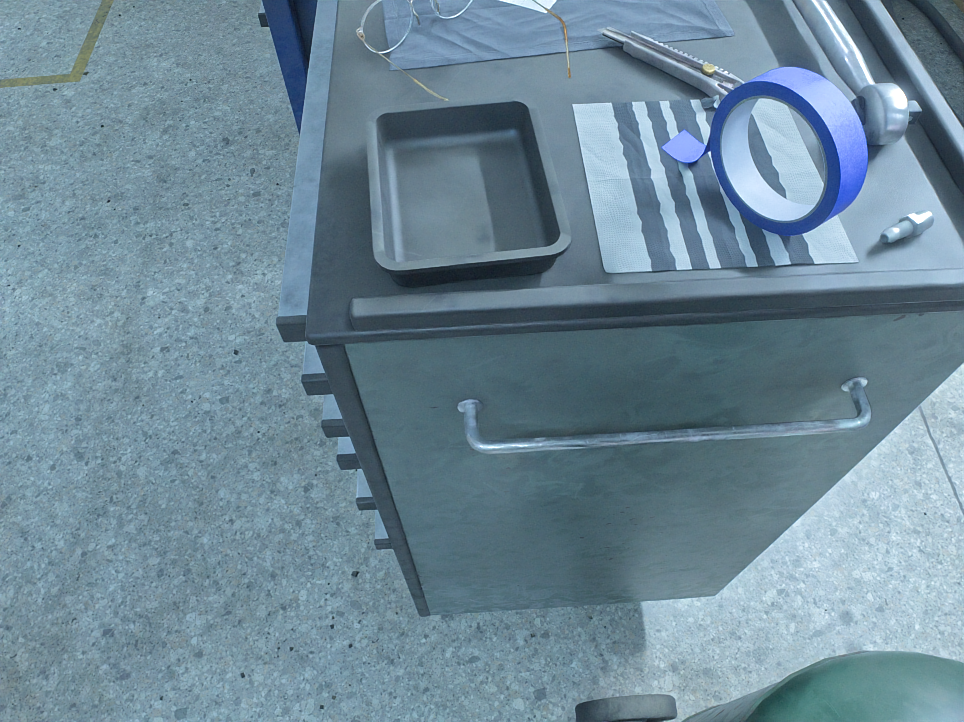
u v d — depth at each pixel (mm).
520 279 440
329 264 448
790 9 595
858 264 444
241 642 1168
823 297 415
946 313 444
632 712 972
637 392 508
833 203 398
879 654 583
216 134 1836
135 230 1660
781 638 1162
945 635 1158
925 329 459
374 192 439
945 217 466
